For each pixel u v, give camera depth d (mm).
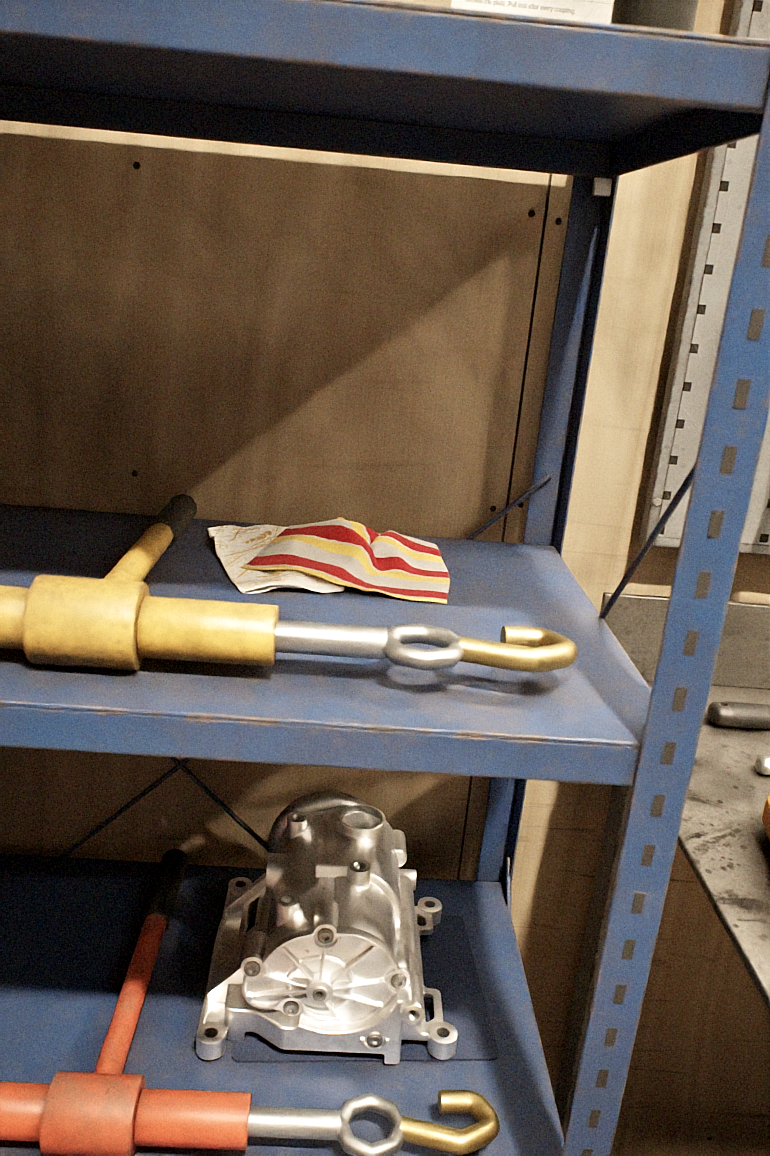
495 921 1101
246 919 1011
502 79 489
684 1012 1283
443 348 997
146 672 649
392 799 1167
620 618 1065
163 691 624
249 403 1010
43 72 781
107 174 936
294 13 477
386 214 954
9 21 475
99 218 949
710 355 967
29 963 975
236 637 630
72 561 852
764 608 1065
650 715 603
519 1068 902
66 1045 881
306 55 483
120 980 964
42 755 1136
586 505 1055
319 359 998
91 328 982
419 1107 851
